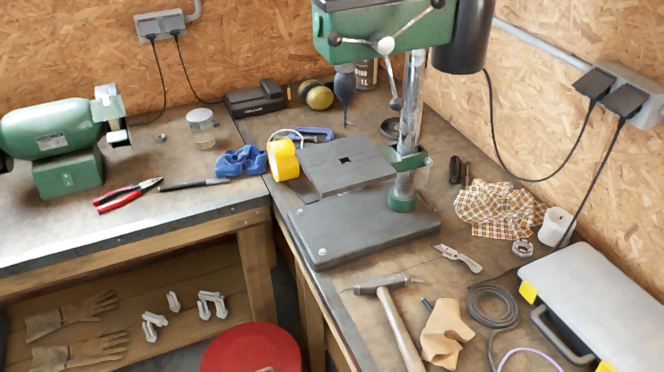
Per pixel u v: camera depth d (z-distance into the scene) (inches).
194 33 63.11
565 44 42.27
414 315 39.41
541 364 35.61
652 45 34.73
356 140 44.37
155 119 64.37
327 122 63.56
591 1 38.60
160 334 68.38
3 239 47.17
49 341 67.52
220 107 67.30
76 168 52.13
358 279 42.54
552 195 48.74
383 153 43.68
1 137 48.05
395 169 43.06
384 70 75.64
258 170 54.34
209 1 61.49
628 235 41.11
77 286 75.50
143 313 71.30
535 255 44.31
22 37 55.24
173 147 59.60
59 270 47.33
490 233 46.65
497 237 46.19
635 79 35.23
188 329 69.01
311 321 62.76
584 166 43.86
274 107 65.55
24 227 48.53
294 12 66.85
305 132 61.05
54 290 77.88
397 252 45.00
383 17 33.04
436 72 62.89
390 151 43.91
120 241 47.96
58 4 54.81
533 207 48.27
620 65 37.16
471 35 36.70
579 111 42.78
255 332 59.66
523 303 40.08
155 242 50.07
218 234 53.36
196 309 71.78
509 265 43.43
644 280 40.64
